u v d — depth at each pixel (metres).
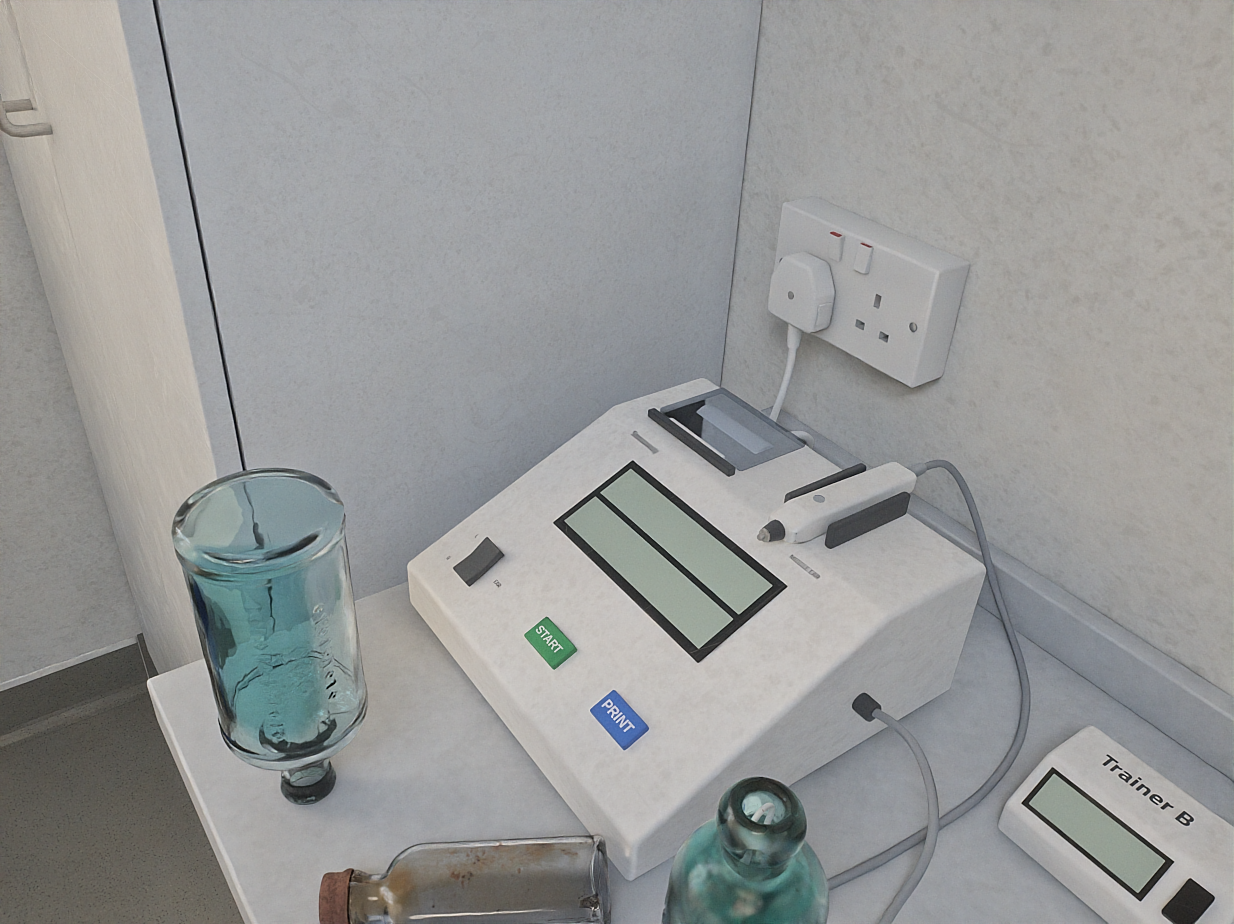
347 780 0.581
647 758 0.539
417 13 0.612
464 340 0.744
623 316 0.822
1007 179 0.633
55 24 0.686
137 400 0.892
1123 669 0.643
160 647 1.438
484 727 0.617
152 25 0.536
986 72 0.624
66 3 0.633
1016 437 0.683
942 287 0.666
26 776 1.544
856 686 0.569
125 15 0.527
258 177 0.603
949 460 0.737
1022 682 0.660
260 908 0.513
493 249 0.721
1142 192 0.567
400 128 0.640
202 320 0.626
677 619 0.588
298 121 0.601
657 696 0.561
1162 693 0.625
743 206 0.838
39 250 1.217
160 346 0.714
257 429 0.681
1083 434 0.641
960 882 0.541
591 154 0.731
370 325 0.693
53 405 1.400
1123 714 0.646
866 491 0.619
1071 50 0.576
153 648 1.547
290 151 0.607
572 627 0.608
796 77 0.751
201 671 0.646
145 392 0.838
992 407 0.692
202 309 0.623
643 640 0.588
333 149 0.621
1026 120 0.611
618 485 0.670
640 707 0.560
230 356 0.646
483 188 0.693
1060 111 0.592
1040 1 0.583
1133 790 0.539
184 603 1.044
